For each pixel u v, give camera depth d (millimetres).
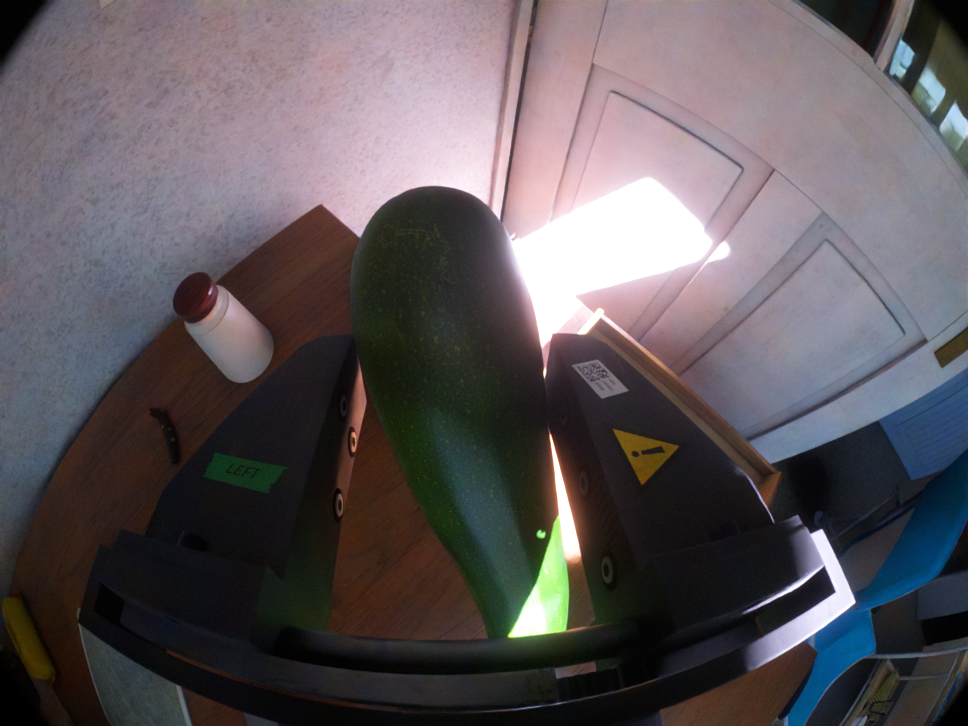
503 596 113
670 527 59
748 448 593
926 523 359
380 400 95
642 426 80
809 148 303
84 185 156
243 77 226
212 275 363
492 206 750
